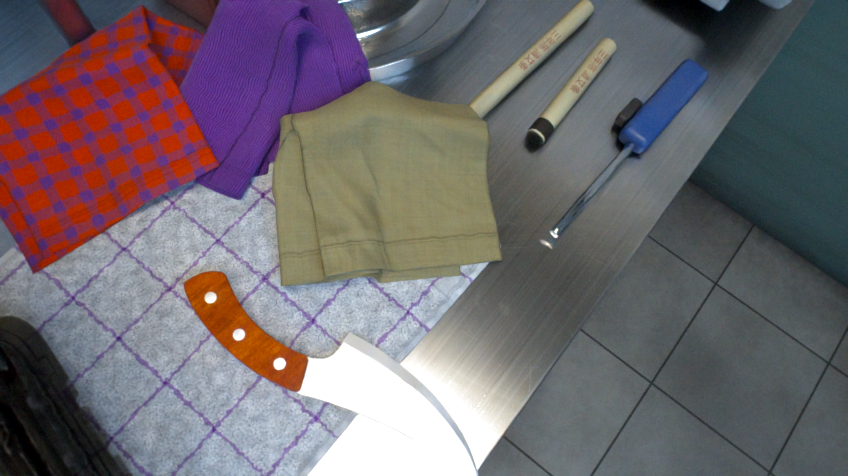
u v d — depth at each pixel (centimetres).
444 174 53.3
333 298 49.7
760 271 151.7
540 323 50.3
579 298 51.2
